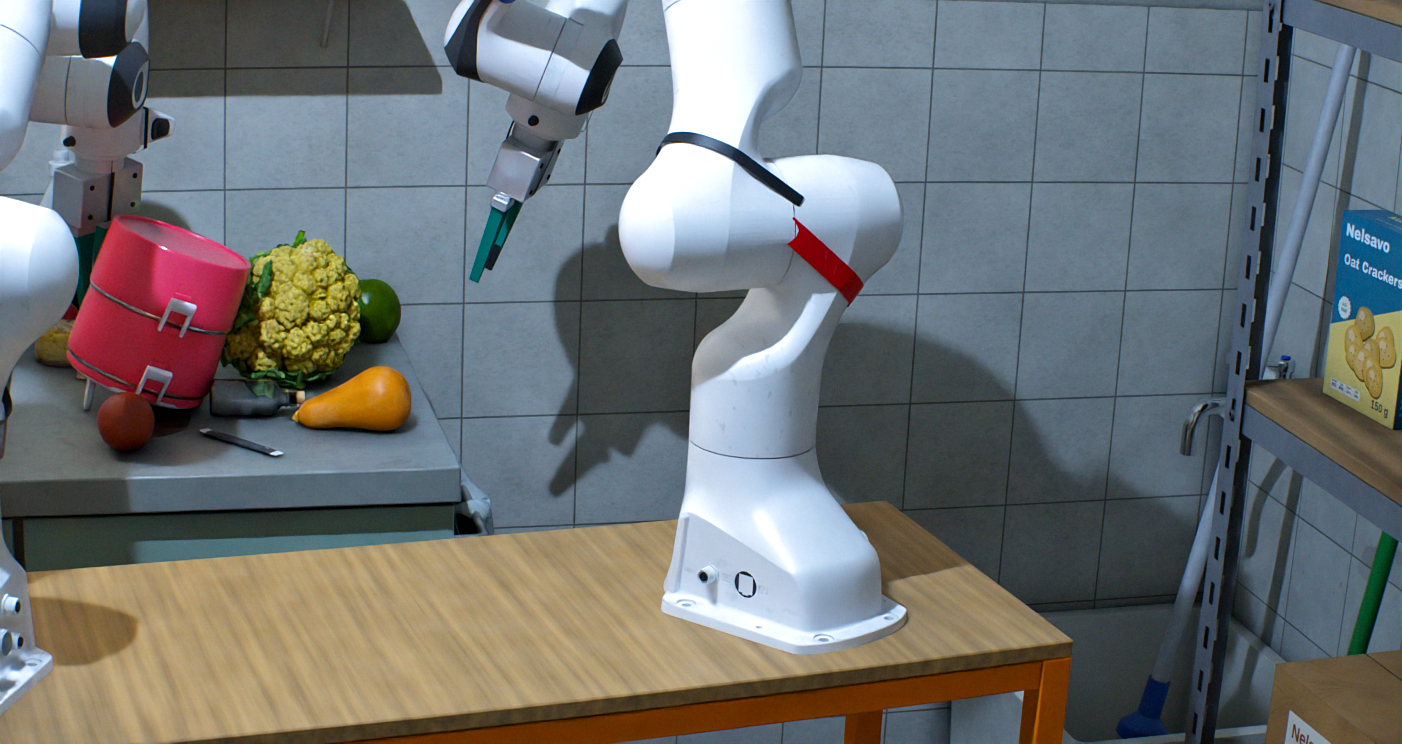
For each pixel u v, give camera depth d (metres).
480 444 3.032
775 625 2.014
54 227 1.739
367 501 2.347
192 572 2.082
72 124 2.356
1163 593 3.363
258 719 1.796
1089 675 3.331
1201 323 3.257
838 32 3.003
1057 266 3.174
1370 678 2.388
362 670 1.899
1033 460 3.247
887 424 3.173
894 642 2.016
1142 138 3.155
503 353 3.006
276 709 1.816
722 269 1.963
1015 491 3.253
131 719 1.778
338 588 2.068
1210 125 3.176
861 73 3.026
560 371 3.033
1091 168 3.147
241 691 1.844
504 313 2.992
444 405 3.005
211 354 2.454
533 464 3.058
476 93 2.903
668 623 2.033
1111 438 3.269
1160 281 3.222
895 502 3.209
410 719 1.819
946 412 3.191
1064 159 3.133
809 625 1.999
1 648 1.770
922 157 3.080
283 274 2.542
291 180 2.872
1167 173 3.179
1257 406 2.351
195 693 1.834
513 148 2.589
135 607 1.995
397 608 2.032
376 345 2.771
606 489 3.094
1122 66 3.118
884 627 2.025
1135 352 3.242
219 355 2.478
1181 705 3.385
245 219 2.870
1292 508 3.154
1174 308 3.239
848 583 2.014
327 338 2.554
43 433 2.391
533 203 2.962
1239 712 3.248
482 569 2.132
